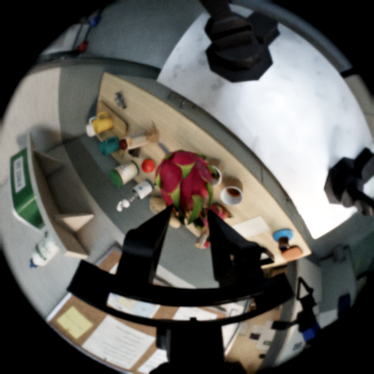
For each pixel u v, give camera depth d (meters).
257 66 0.196
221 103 0.322
